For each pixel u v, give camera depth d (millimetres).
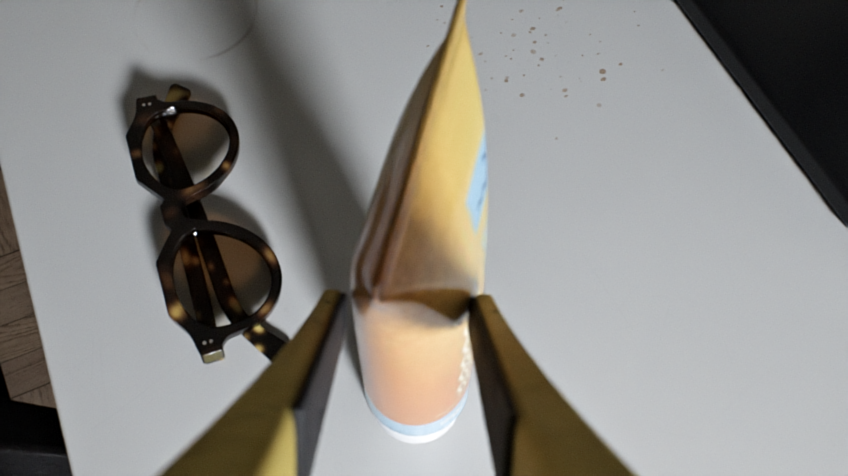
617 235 284
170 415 251
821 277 277
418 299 104
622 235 284
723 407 254
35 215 285
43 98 310
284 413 79
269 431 74
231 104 310
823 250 282
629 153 301
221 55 322
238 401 80
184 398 254
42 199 288
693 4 323
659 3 338
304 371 92
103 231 282
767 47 309
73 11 332
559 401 83
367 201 290
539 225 286
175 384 256
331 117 307
